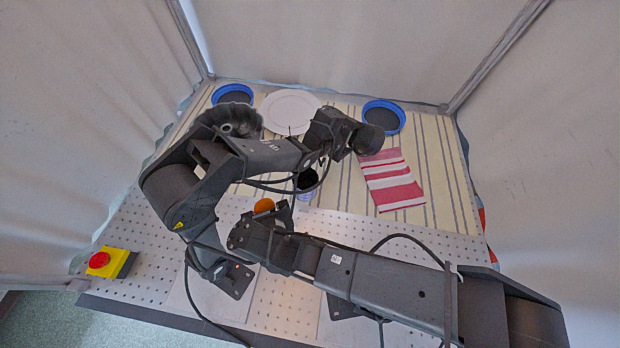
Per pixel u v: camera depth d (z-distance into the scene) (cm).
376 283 25.3
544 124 51.9
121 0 59.9
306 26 75.6
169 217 24.0
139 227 63.4
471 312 19.9
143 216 65.1
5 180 42.3
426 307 21.1
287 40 80.7
